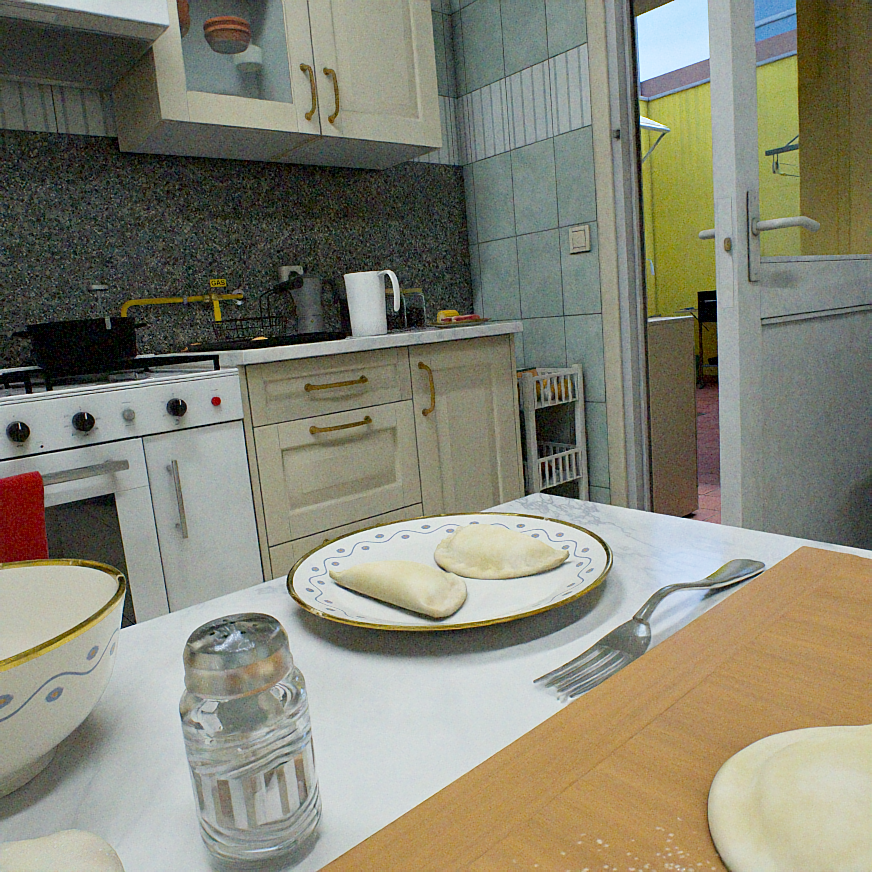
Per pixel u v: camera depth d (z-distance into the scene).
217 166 2.111
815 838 0.172
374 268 2.500
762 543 0.468
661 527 0.520
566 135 2.334
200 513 1.544
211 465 1.552
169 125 1.731
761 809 0.189
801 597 0.339
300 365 1.686
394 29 2.084
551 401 2.396
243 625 0.221
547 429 2.625
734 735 0.239
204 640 0.215
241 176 2.162
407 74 2.126
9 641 0.336
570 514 0.573
